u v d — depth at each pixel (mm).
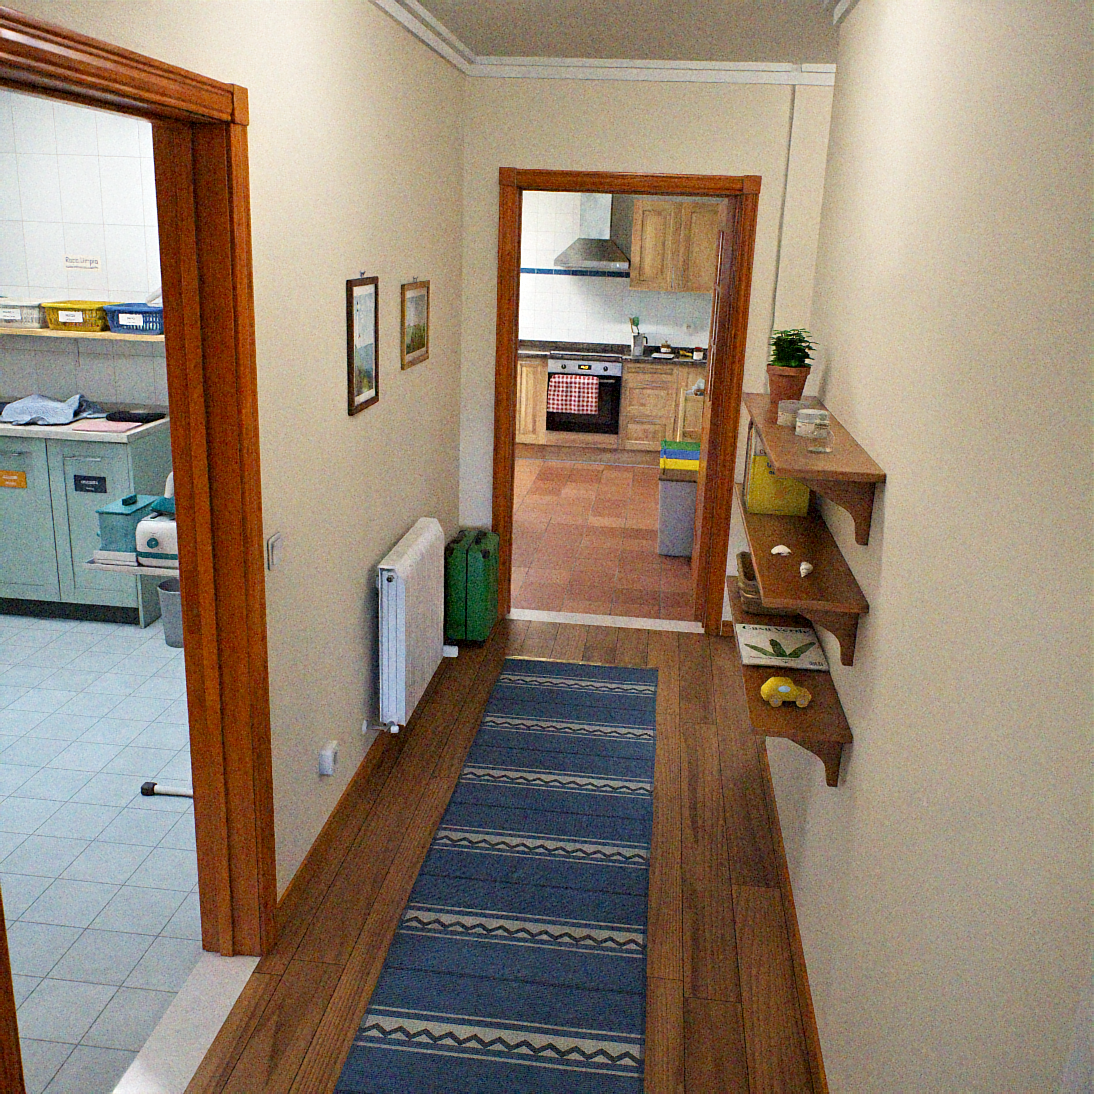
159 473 5000
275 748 2775
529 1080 2398
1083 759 1106
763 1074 2448
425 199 4026
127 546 3087
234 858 2697
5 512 4875
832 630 2346
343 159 3008
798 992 2721
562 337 9172
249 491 2444
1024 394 1361
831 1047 2313
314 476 2942
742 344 4765
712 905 3062
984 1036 1349
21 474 4810
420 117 3863
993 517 1452
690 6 3397
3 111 4867
